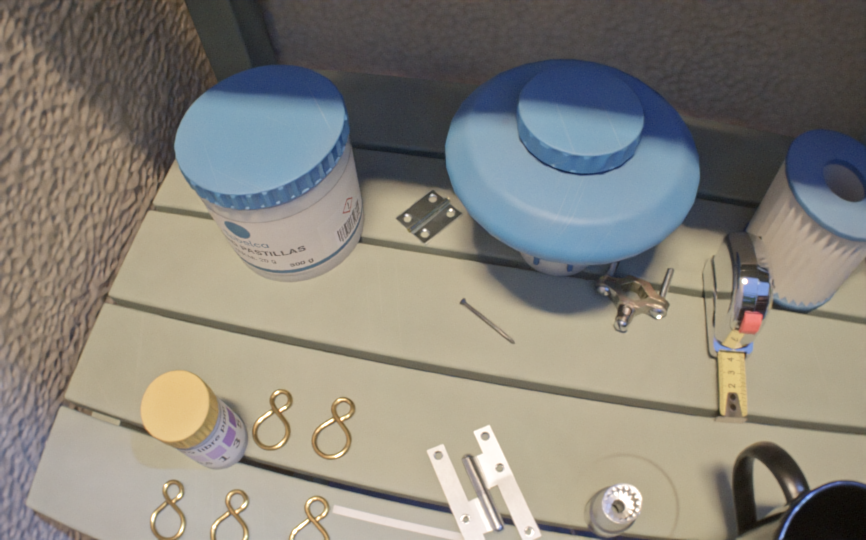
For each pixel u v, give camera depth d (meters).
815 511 0.294
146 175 0.566
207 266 0.494
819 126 0.516
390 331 0.455
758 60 0.479
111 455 0.418
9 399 0.418
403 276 0.477
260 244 0.431
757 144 0.518
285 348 0.454
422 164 0.530
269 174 0.384
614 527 0.343
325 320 0.463
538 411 0.416
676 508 0.374
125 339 0.466
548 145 0.345
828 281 0.403
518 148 0.369
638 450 0.396
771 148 0.515
